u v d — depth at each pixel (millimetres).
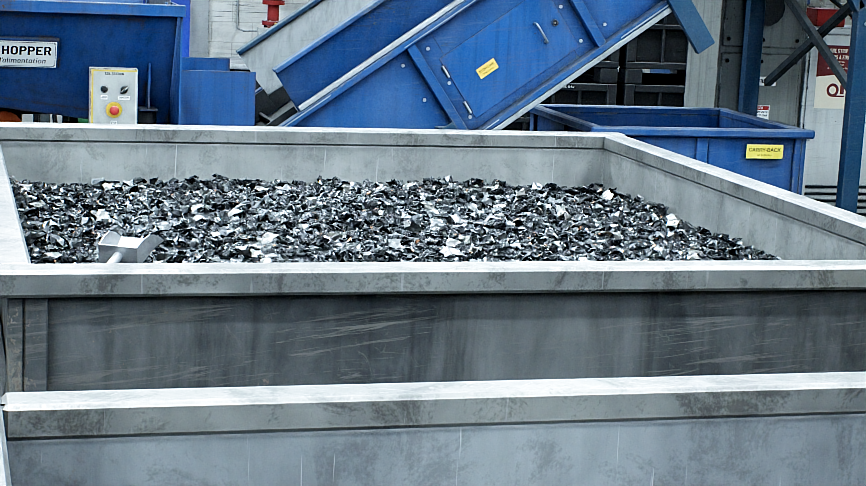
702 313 4195
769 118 9868
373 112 8004
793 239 5286
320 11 8856
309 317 3929
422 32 7940
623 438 2986
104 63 7599
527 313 4072
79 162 6248
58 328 3781
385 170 6561
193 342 3865
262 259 4809
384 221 5346
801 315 4269
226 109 7945
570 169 6763
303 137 6442
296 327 3925
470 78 8095
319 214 5384
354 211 5681
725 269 4121
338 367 3969
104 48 7549
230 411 2776
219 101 7929
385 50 7943
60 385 3805
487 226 5461
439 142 6587
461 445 2906
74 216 5419
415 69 8021
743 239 5615
